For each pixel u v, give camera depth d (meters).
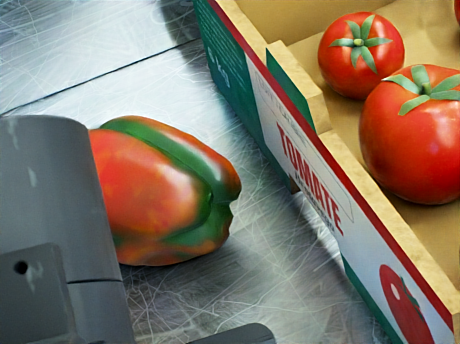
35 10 0.729
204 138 0.718
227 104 0.735
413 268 0.502
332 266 0.631
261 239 0.653
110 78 0.773
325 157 0.566
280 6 0.734
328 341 0.598
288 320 0.612
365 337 0.596
